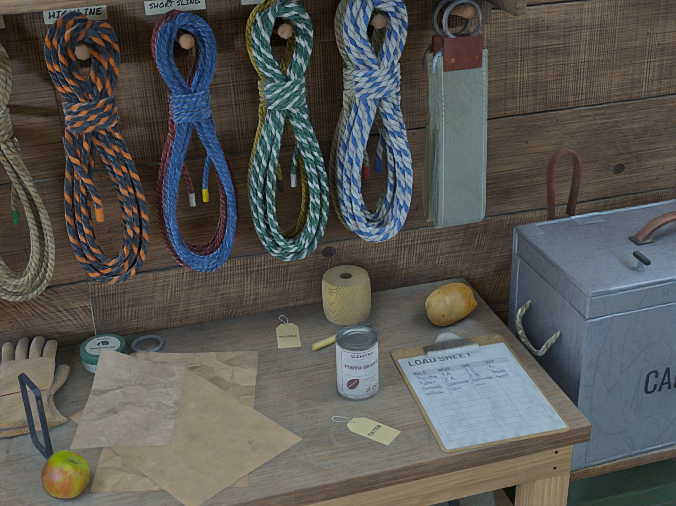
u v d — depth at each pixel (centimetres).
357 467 160.0
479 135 180.1
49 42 153.6
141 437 167.9
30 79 170.7
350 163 174.6
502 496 204.9
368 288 197.7
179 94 160.9
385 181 188.2
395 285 211.9
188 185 171.7
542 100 202.1
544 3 194.1
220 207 179.5
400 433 167.5
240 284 200.7
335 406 174.8
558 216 202.3
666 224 195.9
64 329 193.8
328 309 198.6
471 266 215.5
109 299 193.7
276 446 165.1
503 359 185.8
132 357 187.1
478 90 176.6
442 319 194.0
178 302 198.4
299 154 176.8
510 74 197.3
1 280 169.5
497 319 199.4
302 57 163.8
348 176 175.7
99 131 161.3
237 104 183.5
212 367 186.7
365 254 206.2
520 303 200.8
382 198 189.4
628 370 184.0
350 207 178.6
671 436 195.8
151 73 176.2
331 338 192.2
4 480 159.6
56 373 183.6
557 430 166.5
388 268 209.4
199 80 161.6
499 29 192.2
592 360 179.9
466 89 175.8
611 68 203.4
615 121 209.5
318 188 174.6
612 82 205.0
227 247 175.4
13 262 184.7
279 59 181.9
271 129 168.3
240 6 166.0
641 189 219.6
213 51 159.2
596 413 186.5
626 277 177.4
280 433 168.2
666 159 217.9
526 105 201.5
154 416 173.1
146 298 195.9
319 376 183.2
